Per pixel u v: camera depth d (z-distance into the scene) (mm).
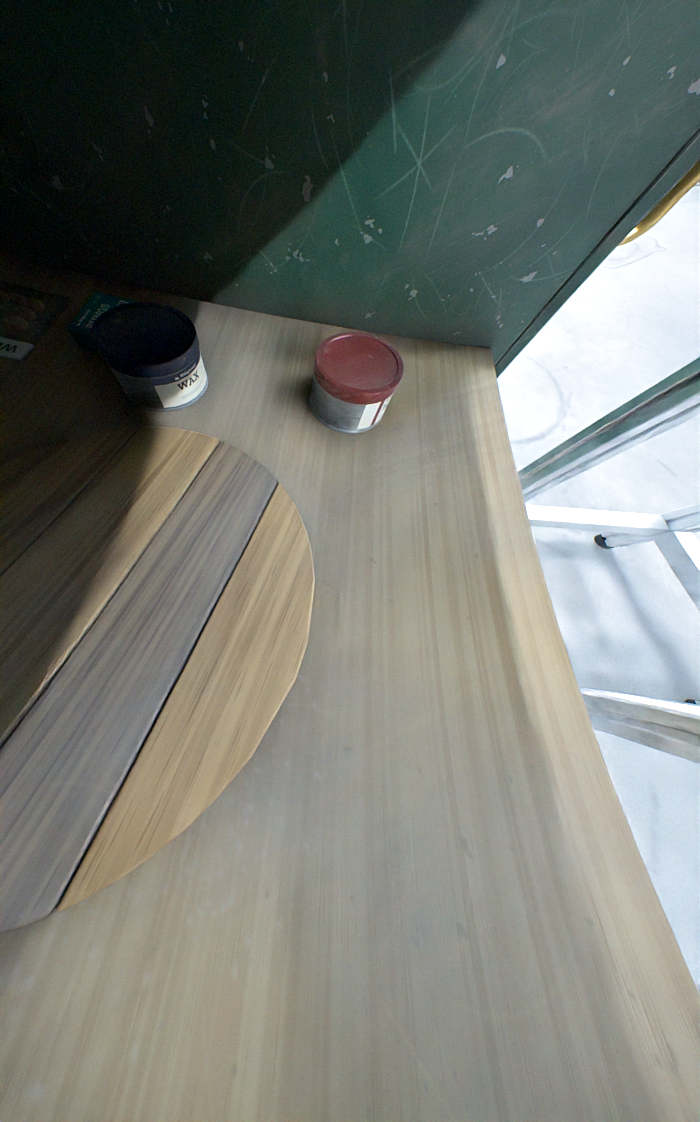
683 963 162
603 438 425
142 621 178
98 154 269
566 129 230
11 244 341
